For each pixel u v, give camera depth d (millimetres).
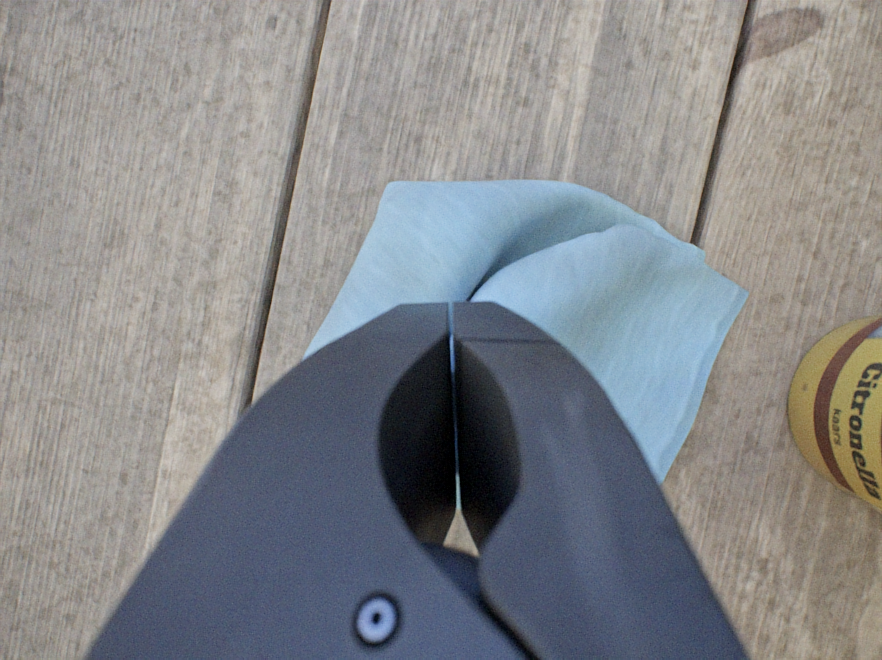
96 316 204
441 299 134
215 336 198
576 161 178
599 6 176
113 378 204
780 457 172
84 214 204
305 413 62
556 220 162
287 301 193
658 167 175
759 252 172
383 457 62
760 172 171
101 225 203
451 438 107
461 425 100
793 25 169
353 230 189
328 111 190
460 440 104
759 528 173
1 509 212
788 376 171
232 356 197
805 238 170
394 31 186
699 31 172
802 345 170
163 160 199
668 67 174
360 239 189
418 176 186
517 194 143
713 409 174
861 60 167
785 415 171
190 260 199
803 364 166
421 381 81
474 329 89
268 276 198
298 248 192
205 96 196
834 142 168
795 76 169
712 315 172
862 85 167
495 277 144
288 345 194
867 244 167
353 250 189
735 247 173
